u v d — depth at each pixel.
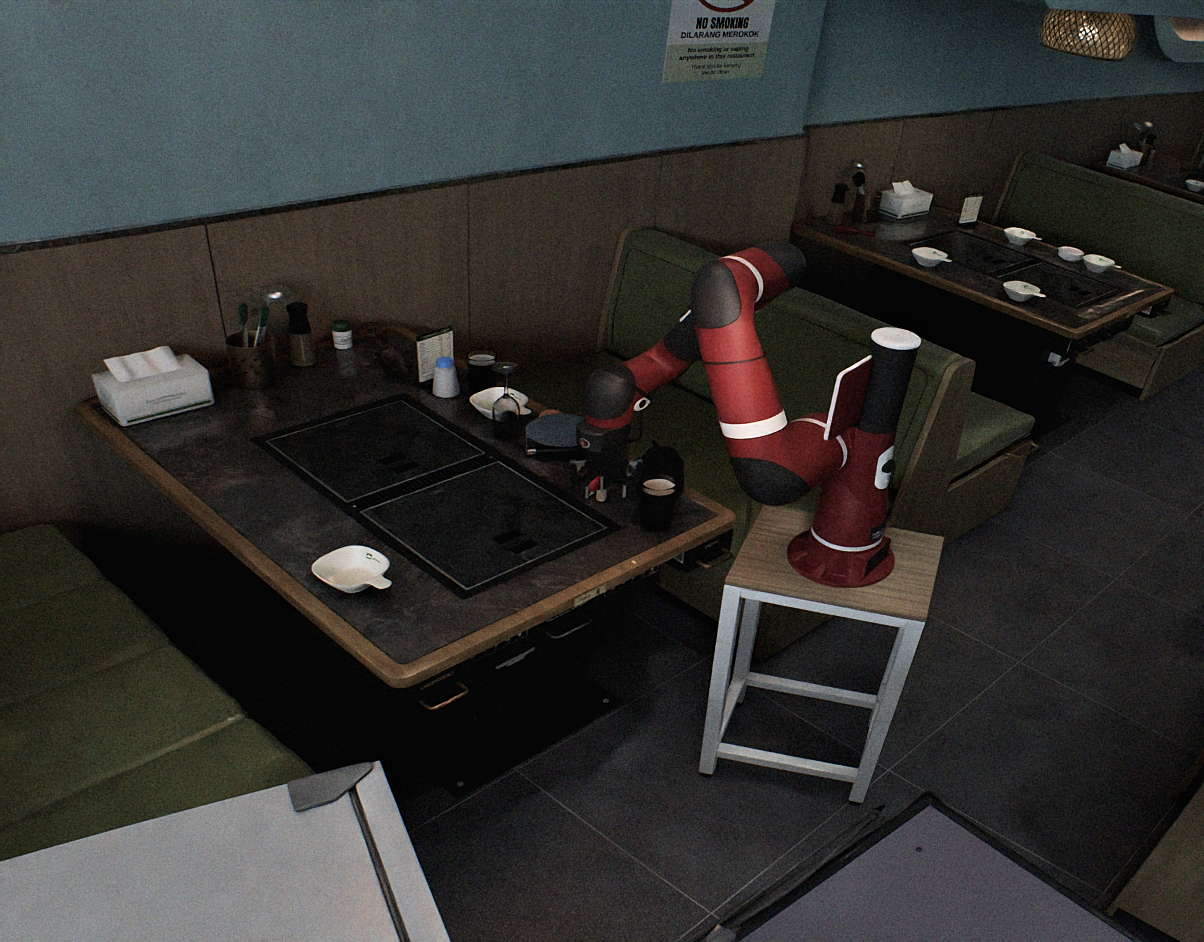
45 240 1.920
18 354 1.991
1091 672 2.981
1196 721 2.863
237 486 1.978
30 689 1.775
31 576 2.017
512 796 2.230
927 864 1.185
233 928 1.113
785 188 3.741
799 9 3.296
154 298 2.156
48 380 2.064
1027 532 3.580
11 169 1.830
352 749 2.250
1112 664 3.028
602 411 1.896
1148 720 2.836
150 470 1.966
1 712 1.717
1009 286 3.676
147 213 2.067
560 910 2.000
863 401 1.846
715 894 2.107
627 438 1.979
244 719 1.829
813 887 1.126
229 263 2.255
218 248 2.215
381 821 1.281
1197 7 2.544
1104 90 5.524
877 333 1.787
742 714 2.597
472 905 1.969
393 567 1.863
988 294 3.651
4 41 1.723
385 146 2.433
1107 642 3.117
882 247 3.900
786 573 2.035
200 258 2.193
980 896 1.156
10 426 2.049
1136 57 5.606
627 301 3.262
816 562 2.047
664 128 3.141
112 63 1.866
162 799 1.629
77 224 1.969
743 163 3.488
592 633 2.756
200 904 1.130
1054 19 3.369
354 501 2.014
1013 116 4.885
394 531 1.957
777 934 1.065
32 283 1.944
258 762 1.739
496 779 2.263
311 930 1.130
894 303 4.134
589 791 2.287
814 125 3.788
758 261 1.689
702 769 2.370
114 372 2.063
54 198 1.912
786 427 1.763
